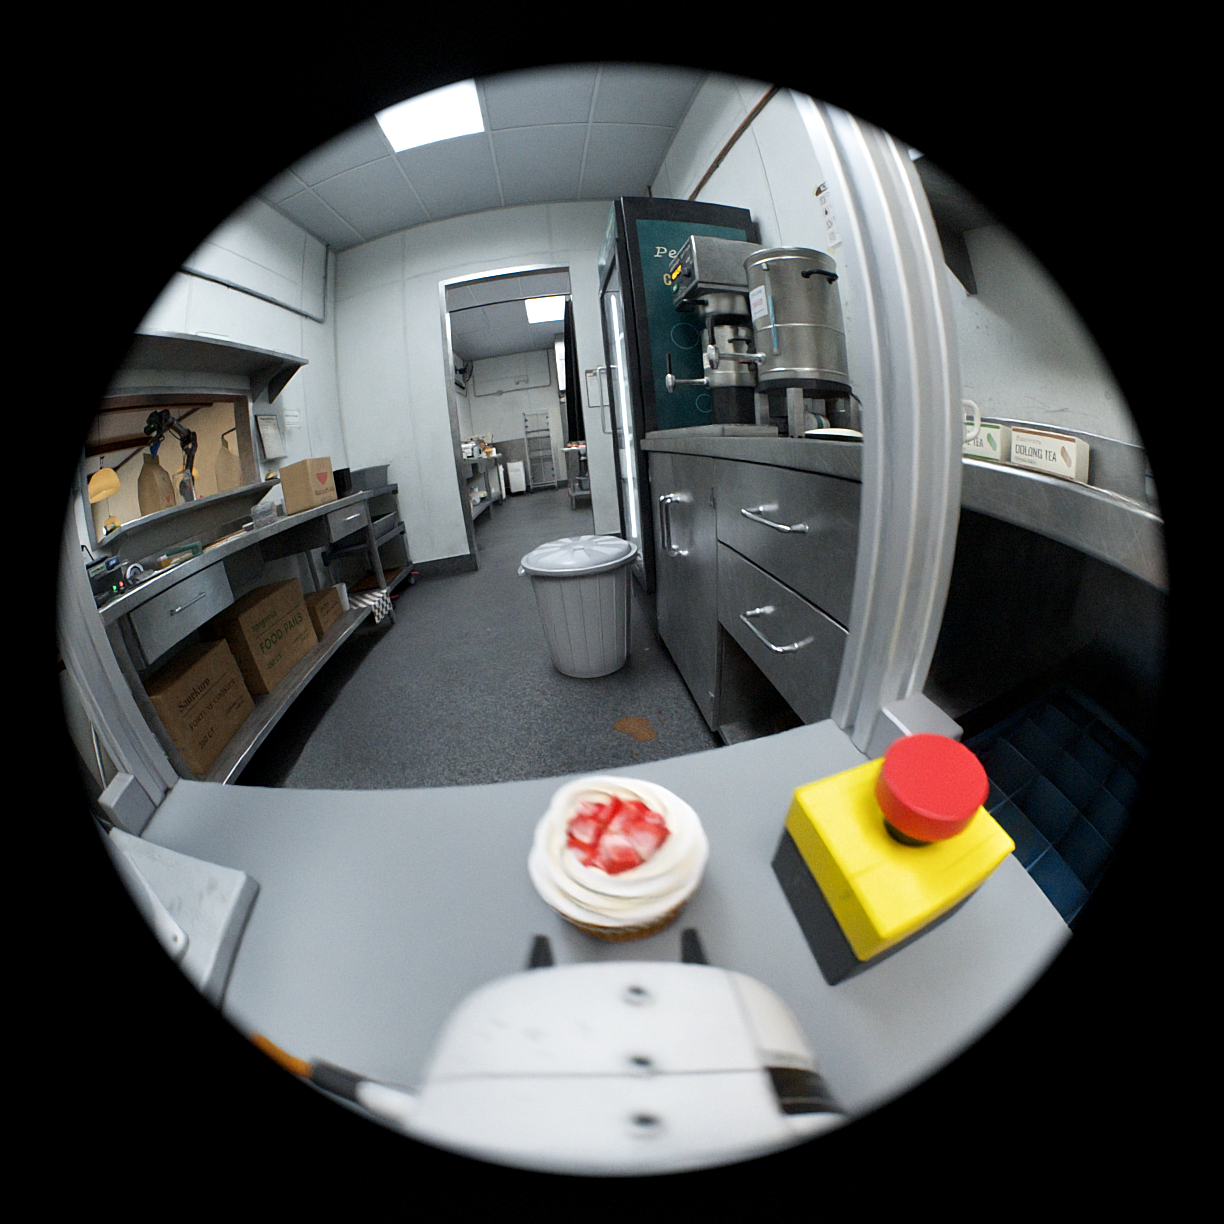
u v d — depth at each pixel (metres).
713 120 0.896
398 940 0.124
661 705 1.471
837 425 1.098
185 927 0.078
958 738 0.159
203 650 0.943
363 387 2.547
